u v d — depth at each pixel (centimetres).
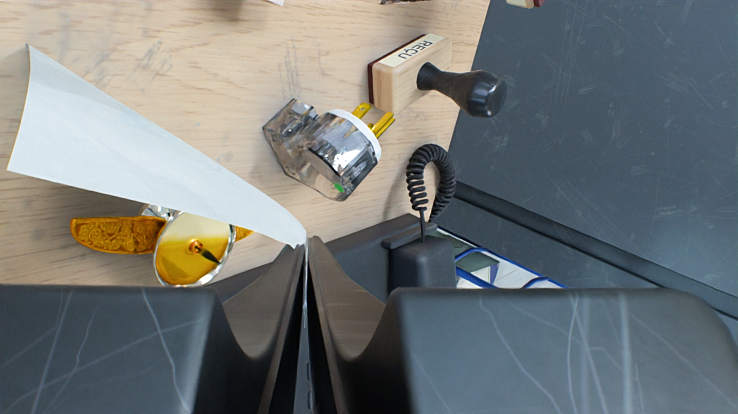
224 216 12.2
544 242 152.1
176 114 26.0
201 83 26.4
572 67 139.1
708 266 126.6
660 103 128.4
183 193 12.3
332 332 7.8
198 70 26.0
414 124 41.6
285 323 8.3
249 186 14.8
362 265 39.0
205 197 12.7
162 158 13.5
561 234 150.5
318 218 37.0
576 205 142.6
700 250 127.2
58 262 24.1
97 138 12.8
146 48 23.6
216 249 27.0
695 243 127.6
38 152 11.1
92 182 11.0
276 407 7.0
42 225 23.0
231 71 27.4
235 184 14.3
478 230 163.3
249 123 29.5
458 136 159.8
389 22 35.1
